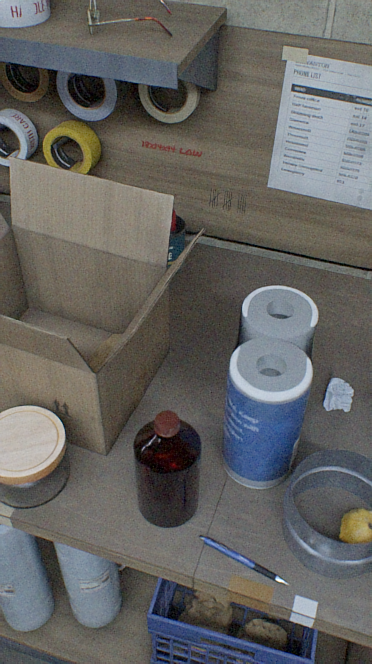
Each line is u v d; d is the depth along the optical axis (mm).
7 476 914
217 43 1170
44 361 937
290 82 1185
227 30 1159
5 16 1046
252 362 897
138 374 1084
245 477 992
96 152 1377
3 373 1003
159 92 1281
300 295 998
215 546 934
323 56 1137
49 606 1534
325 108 1196
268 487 1008
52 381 964
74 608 1500
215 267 1397
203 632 1275
